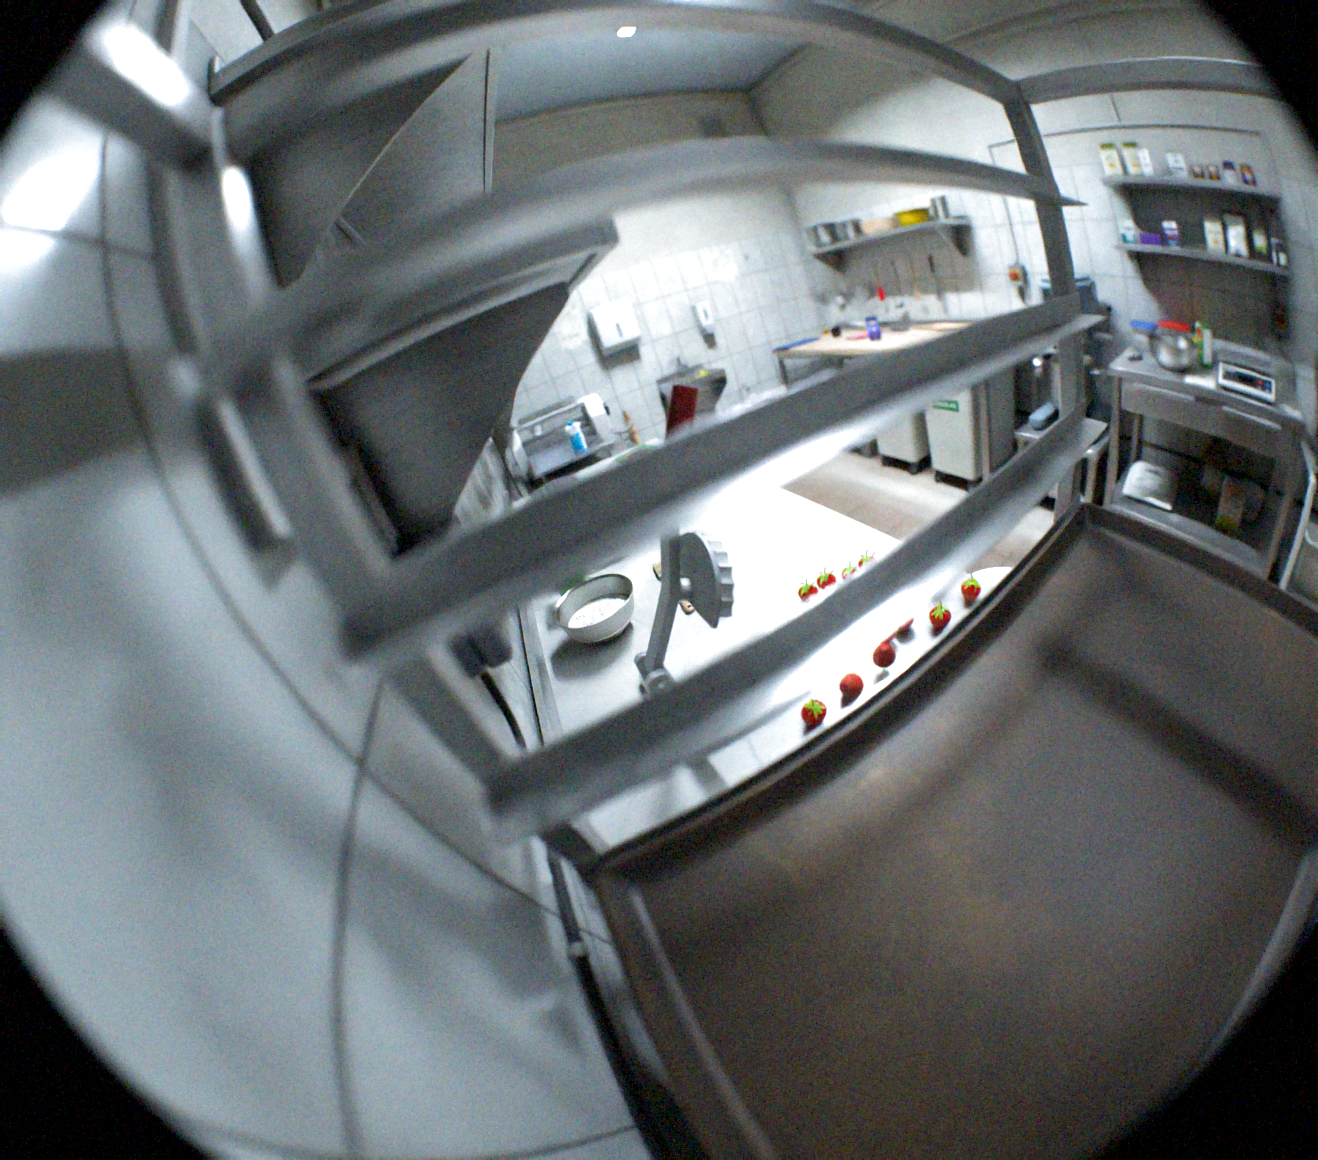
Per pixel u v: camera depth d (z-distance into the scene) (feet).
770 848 0.760
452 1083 0.231
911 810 0.707
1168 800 0.360
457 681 0.611
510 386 1.250
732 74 7.438
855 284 9.904
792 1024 0.418
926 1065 0.250
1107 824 0.431
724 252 10.119
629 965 0.562
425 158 1.460
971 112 4.297
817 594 2.293
